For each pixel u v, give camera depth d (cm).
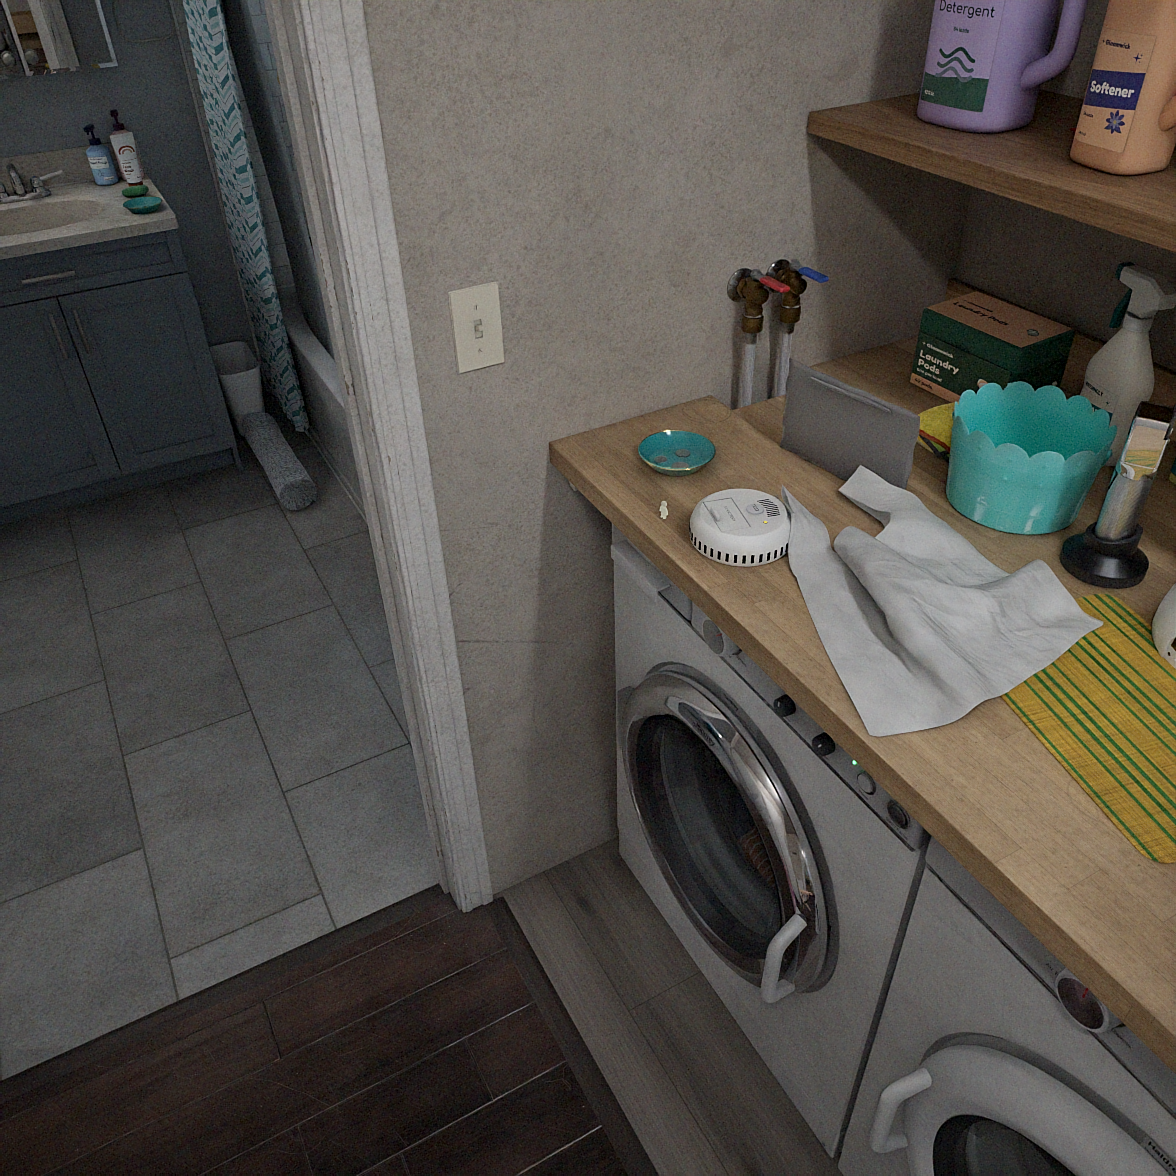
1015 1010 103.2
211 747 236.5
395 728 239.9
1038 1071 101.3
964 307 151.3
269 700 248.8
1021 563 120.6
